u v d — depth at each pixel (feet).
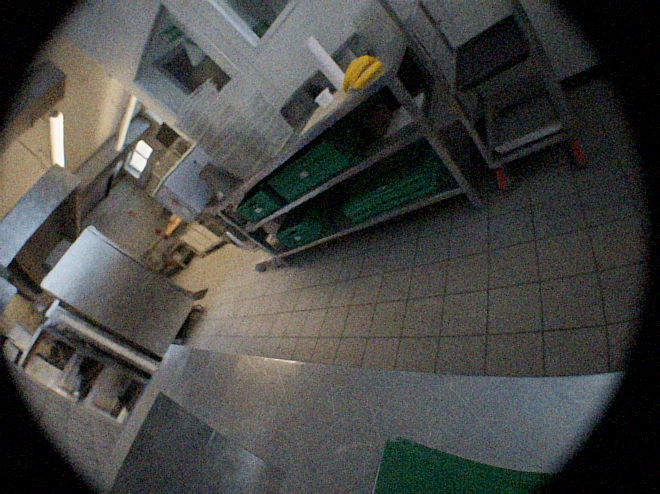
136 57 7.469
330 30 5.563
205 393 1.497
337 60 5.075
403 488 0.546
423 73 4.916
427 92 4.749
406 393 0.725
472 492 0.455
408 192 5.331
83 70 10.754
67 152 14.983
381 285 5.490
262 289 9.394
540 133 3.845
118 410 10.071
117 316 10.407
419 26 4.982
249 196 7.921
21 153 10.436
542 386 0.516
